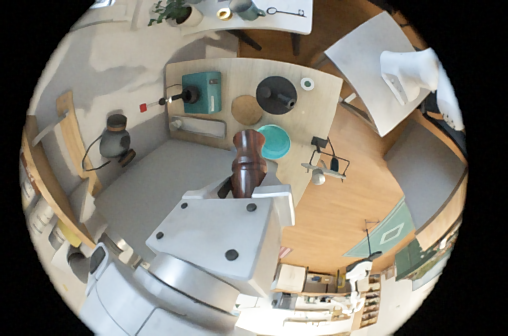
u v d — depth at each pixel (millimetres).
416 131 551
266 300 2466
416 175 506
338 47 275
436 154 295
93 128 252
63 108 112
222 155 516
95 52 128
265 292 57
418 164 501
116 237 282
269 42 852
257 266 51
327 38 656
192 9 244
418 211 390
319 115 366
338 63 313
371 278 2348
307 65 876
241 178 140
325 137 395
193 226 82
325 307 2052
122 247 289
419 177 467
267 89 277
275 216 86
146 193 337
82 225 172
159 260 54
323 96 330
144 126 471
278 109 312
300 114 386
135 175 385
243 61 344
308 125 396
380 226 1426
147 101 438
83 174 236
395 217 1233
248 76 369
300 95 354
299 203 1710
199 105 407
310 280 2856
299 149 450
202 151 527
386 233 1443
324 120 368
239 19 312
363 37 199
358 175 1223
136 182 362
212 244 66
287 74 331
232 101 432
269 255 68
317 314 1922
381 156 1003
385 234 1462
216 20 328
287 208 96
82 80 142
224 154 522
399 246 1466
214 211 91
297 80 332
